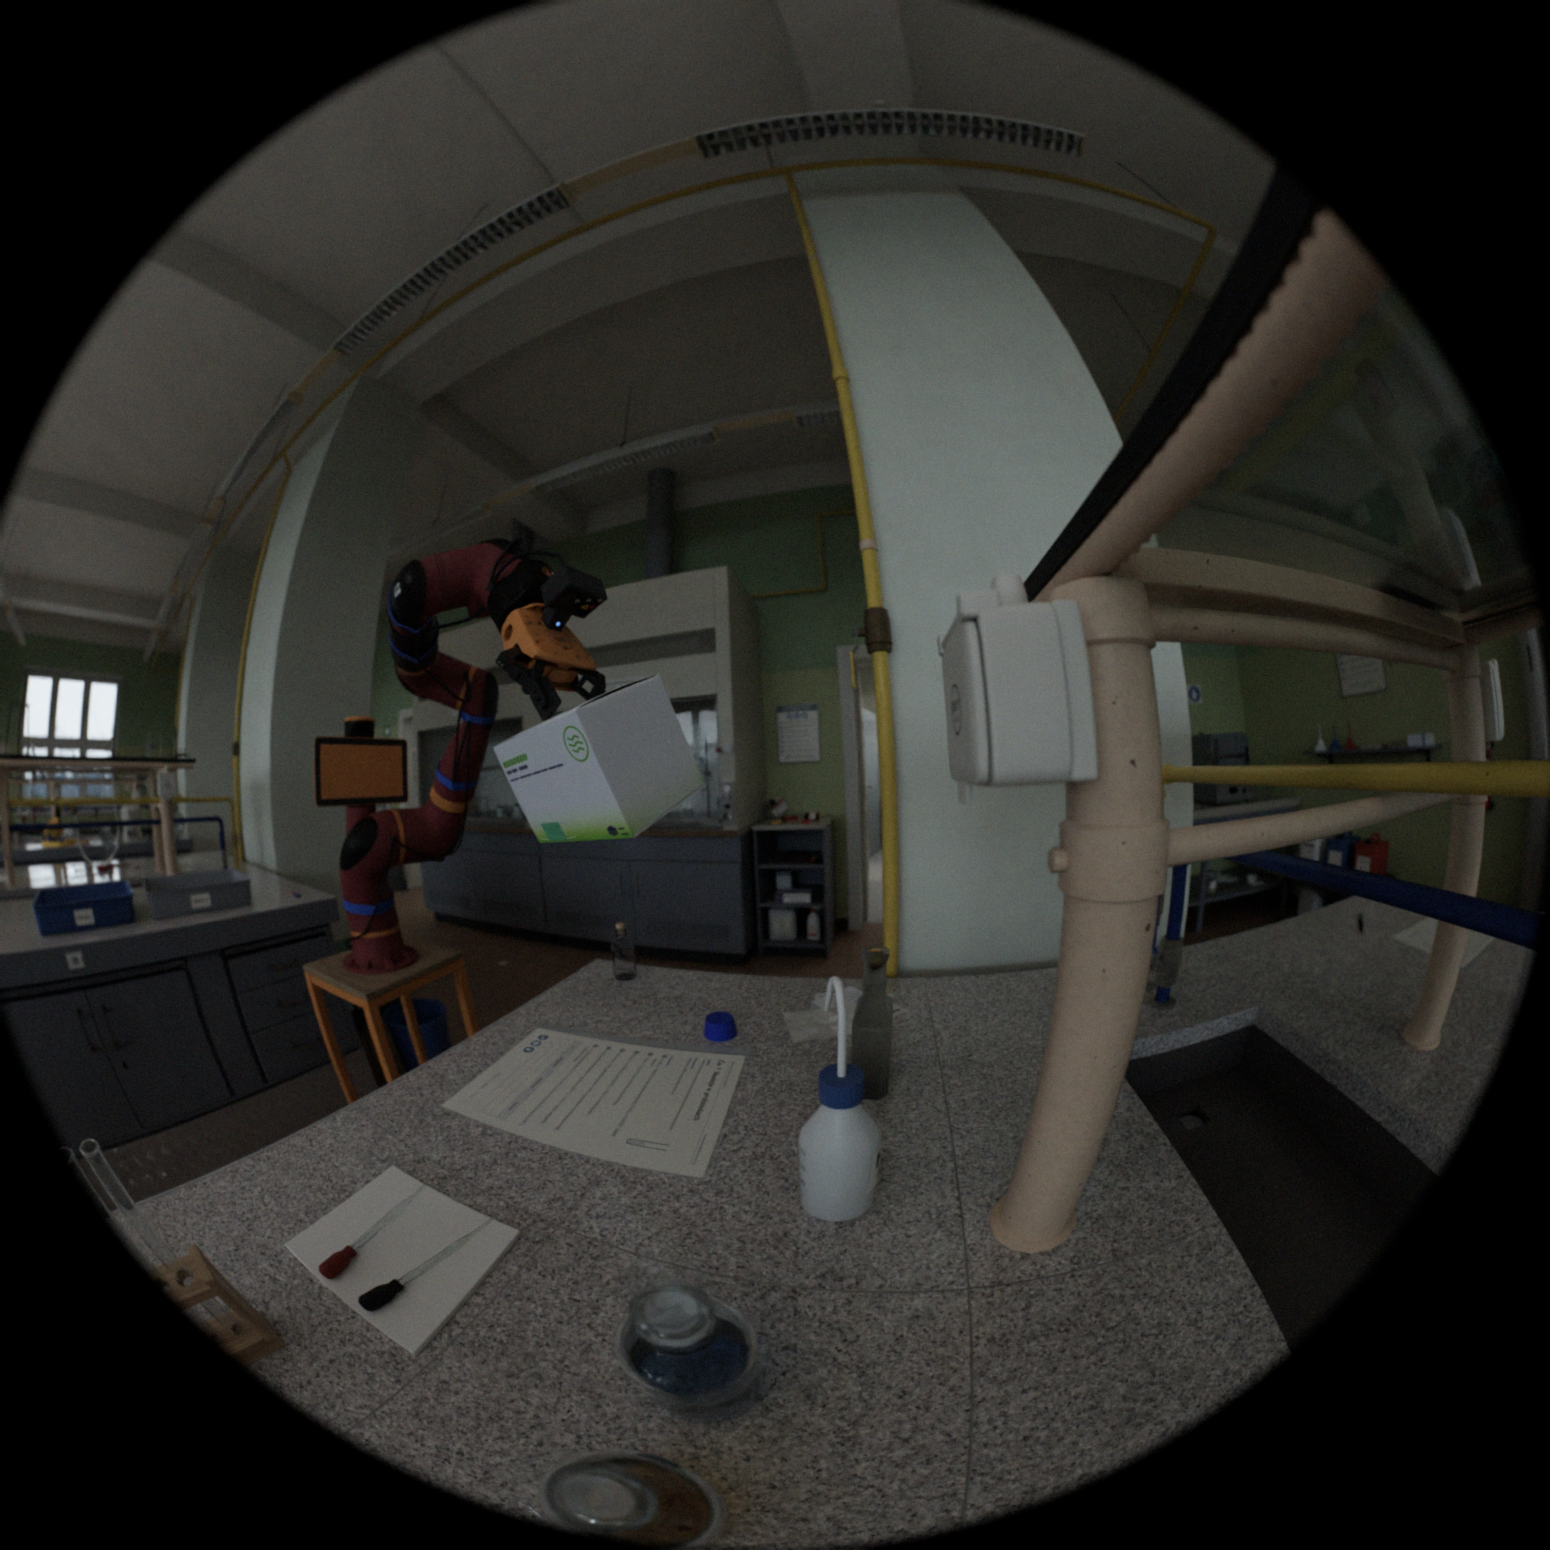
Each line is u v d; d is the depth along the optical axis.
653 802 0.441
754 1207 0.265
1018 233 0.965
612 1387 0.086
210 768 2.352
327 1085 0.864
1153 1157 0.209
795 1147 0.340
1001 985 0.620
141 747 3.024
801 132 0.505
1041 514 0.709
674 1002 0.660
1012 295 0.690
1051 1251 0.163
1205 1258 0.084
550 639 0.510
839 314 0.798
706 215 1.069
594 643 3.024
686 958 2.935
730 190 1.009
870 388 0.784
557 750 0.424
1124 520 0.141
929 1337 0.121
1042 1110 0.201
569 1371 0.092
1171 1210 0.146
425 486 3.023
